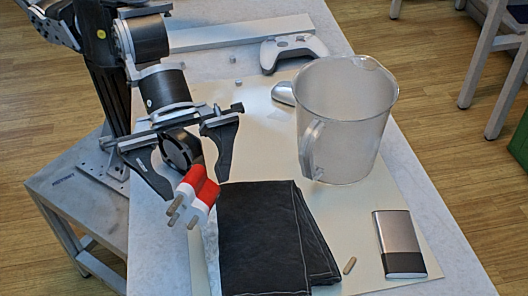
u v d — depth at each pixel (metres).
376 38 2.479
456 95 2.117
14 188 1.815
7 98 2.222
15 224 1.691
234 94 0.939
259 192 0.688
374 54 2.375
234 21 1.149
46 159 1.922
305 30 1.079
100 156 1.247
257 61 1.024
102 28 0.577
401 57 2.346
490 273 1.484
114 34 0.550
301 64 1.009
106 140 0.513
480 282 0.631
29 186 1.193
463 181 1.757
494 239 1.573
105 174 1.200
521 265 1.500
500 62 2.282
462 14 2.615
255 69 1.003
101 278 1.372
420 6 2.696
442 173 1.789
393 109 2.066
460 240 0.679
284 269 0.599
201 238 0.694
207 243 0.651
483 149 1.871
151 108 0.526
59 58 2.449
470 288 0.626
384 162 0.790
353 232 0.692
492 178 1.763
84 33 0.608
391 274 0.629
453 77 2.212
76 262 1.441
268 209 0.668
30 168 1.889
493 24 1.742
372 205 0.726
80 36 0.633
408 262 0.636
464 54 2.341
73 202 1.150
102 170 1.210
